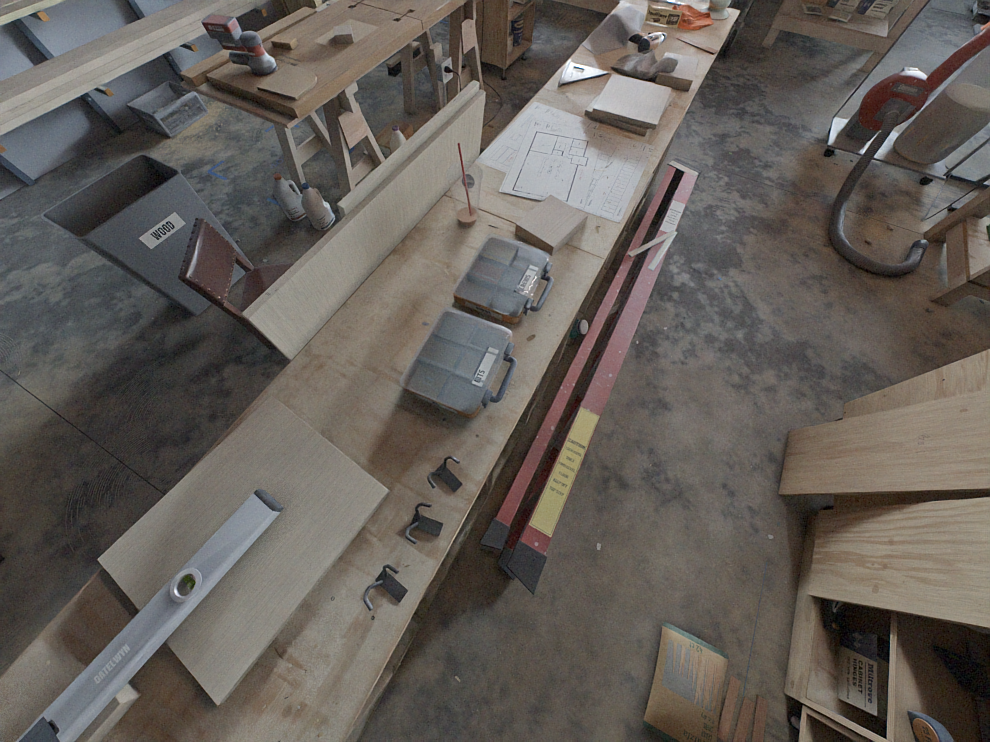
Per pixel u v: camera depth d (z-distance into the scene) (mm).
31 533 1522
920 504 1143
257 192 2505
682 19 1654
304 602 636
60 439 1705
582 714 1282
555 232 1004
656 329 2029
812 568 1400
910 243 2359
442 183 1080
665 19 1643
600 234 1055
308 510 687
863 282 2203
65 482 1617
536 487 1621
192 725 561
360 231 837
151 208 1609
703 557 1512
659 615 1418
